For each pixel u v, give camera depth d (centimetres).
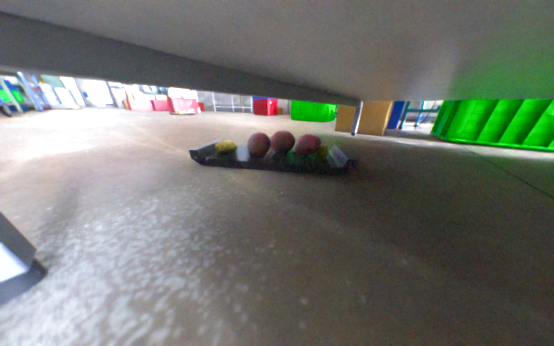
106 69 13.4
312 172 39.1
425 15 9.1
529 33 10.9
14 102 244.1
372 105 98.8
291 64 19.6
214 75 20.7
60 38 11.4
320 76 26.2
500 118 71.1
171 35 12.4
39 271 14.0
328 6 8.5
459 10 8.6
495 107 70.4
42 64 11.1
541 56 15.1
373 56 16.1
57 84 761.9
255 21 10.1
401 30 10.8
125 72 14.3
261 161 40.2
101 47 12.9
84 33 12.1
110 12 9.5
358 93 50.2
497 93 42.6
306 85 36.2
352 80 29.0
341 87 38.1
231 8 8.9
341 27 10.6
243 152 48.0
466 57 15.8
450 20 9.5
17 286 12.8
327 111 204.2
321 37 12.2
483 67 19.0
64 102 488.3
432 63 17.9
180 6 8.8
